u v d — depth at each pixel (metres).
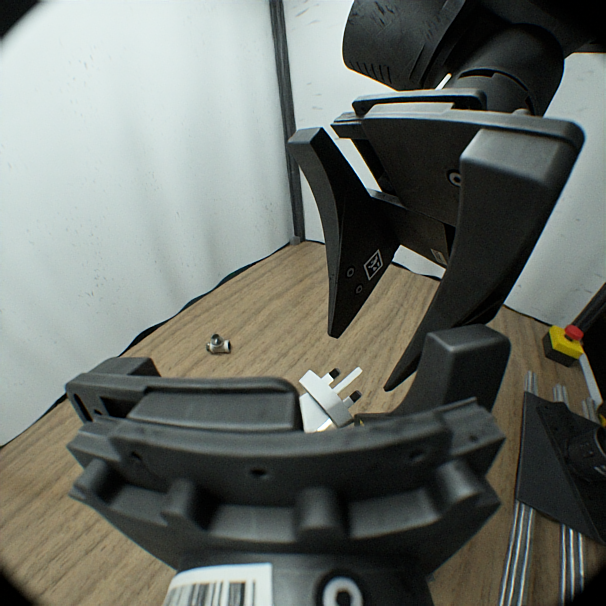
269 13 0.347
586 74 0.145
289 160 0.651
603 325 1.257
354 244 0.113
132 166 0.340
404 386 0.356
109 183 0.322
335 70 0.412
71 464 0.240
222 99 0.423
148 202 0.409
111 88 0.234
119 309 0.451
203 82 0.361
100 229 0.354
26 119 0.168
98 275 0.381
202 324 0.530
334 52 0.378
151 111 0.318
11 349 0.250
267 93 0.488
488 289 0.051
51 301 0.300
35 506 0.175
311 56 0.410
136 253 0.431
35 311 0.280
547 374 0.298
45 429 0.284
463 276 0.057
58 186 0.250
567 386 0.266
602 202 0.215
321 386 0.125
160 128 0.351
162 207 0.448
